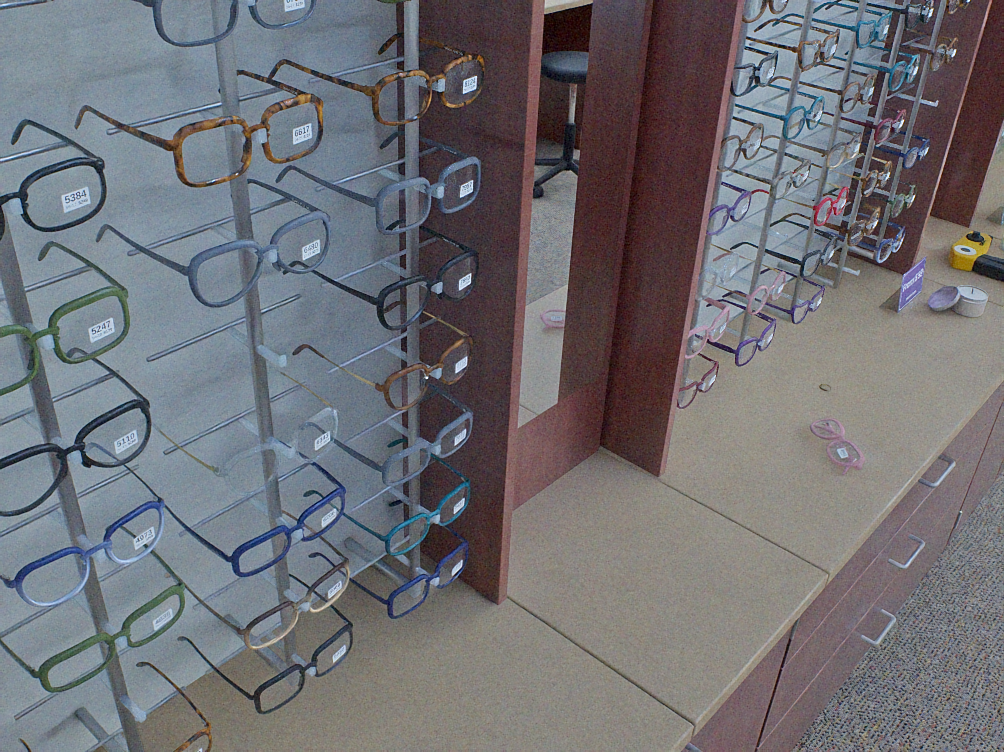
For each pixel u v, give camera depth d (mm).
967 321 2011
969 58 1908
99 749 1095
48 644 988
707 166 1264
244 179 780
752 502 1504
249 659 1212
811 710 1879
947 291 2040
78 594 877
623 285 1439
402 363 1235
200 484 1060
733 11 1157
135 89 822
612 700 1184
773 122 1760
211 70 869
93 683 1057
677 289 1375
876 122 1783
